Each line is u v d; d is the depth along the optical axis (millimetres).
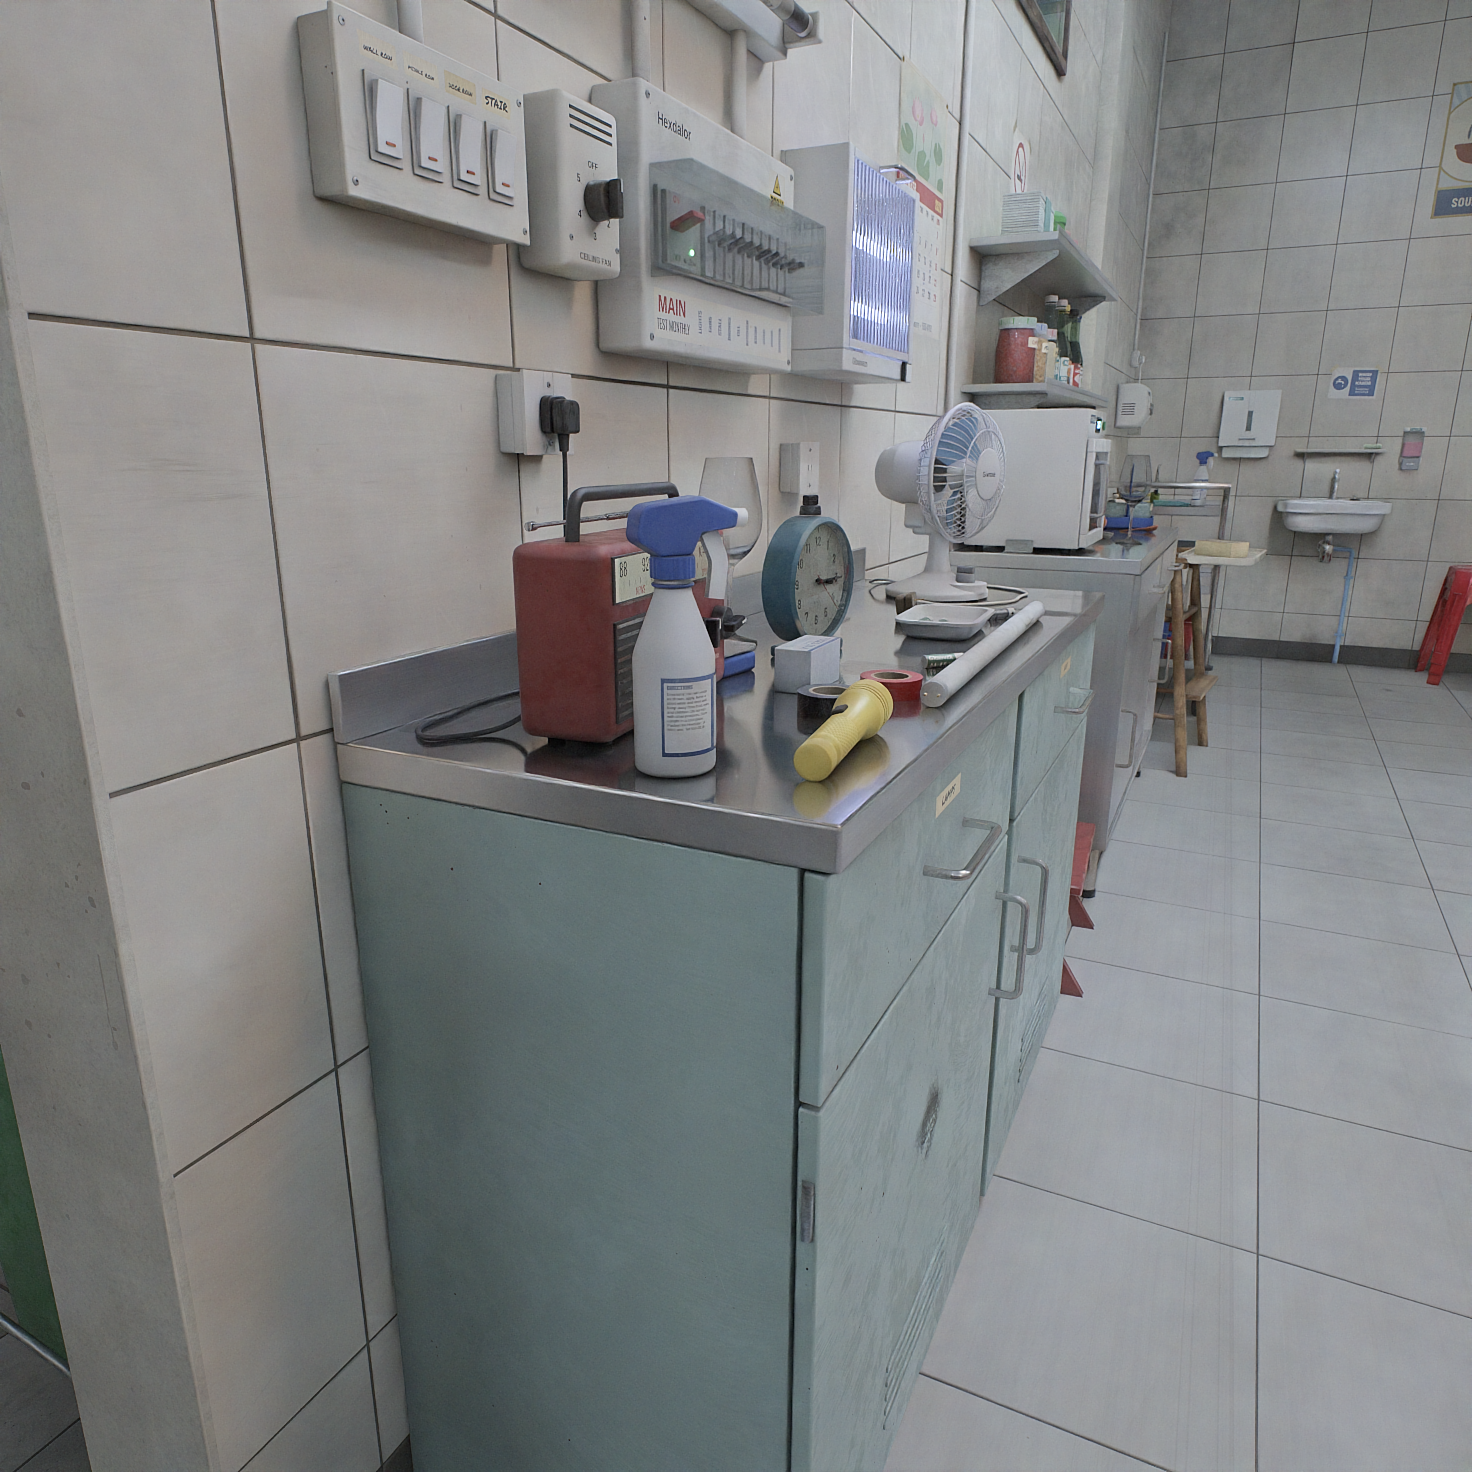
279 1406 902
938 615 1460
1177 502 4417
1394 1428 1190
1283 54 4983
